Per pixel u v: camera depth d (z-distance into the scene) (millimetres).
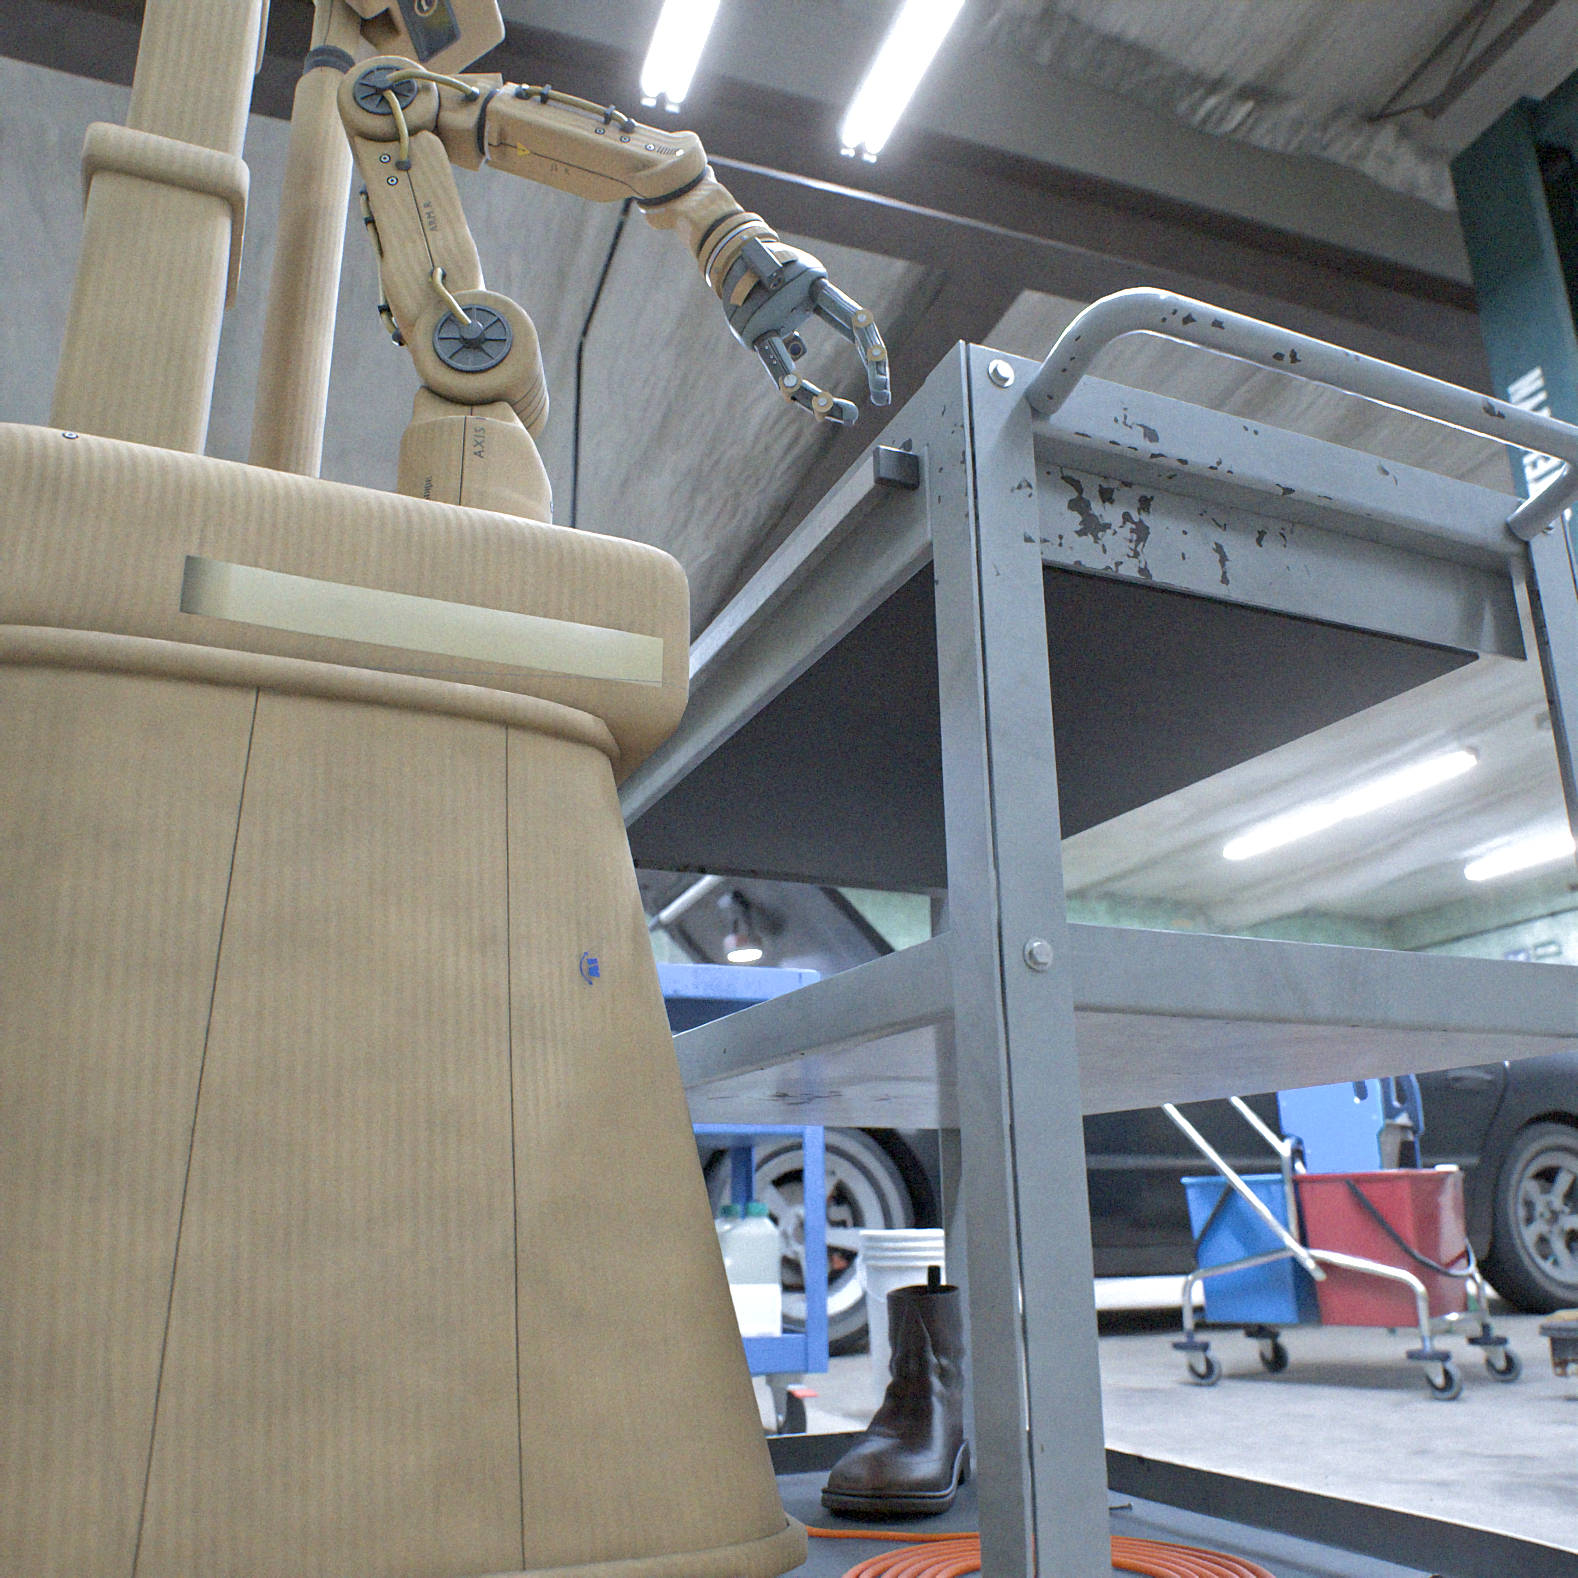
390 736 743
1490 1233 4899
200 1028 655
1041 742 726
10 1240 599
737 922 5436
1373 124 4502
